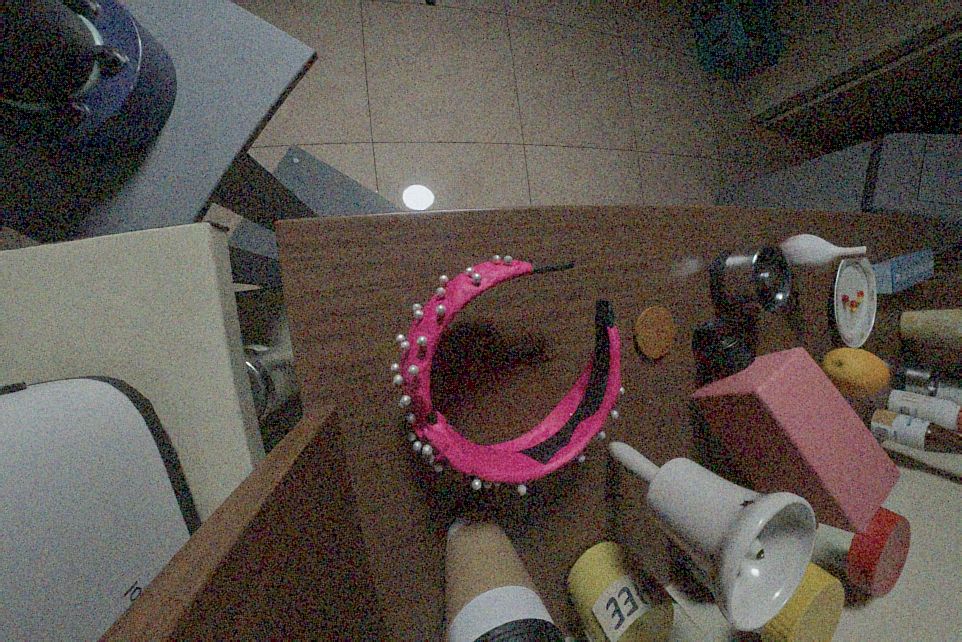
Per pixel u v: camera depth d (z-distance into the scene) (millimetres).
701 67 1317
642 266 243
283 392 399
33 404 101
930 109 2255
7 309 131
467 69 1001
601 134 1164
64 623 86
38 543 84
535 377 220
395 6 919
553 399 225
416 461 198
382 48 917
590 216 227
